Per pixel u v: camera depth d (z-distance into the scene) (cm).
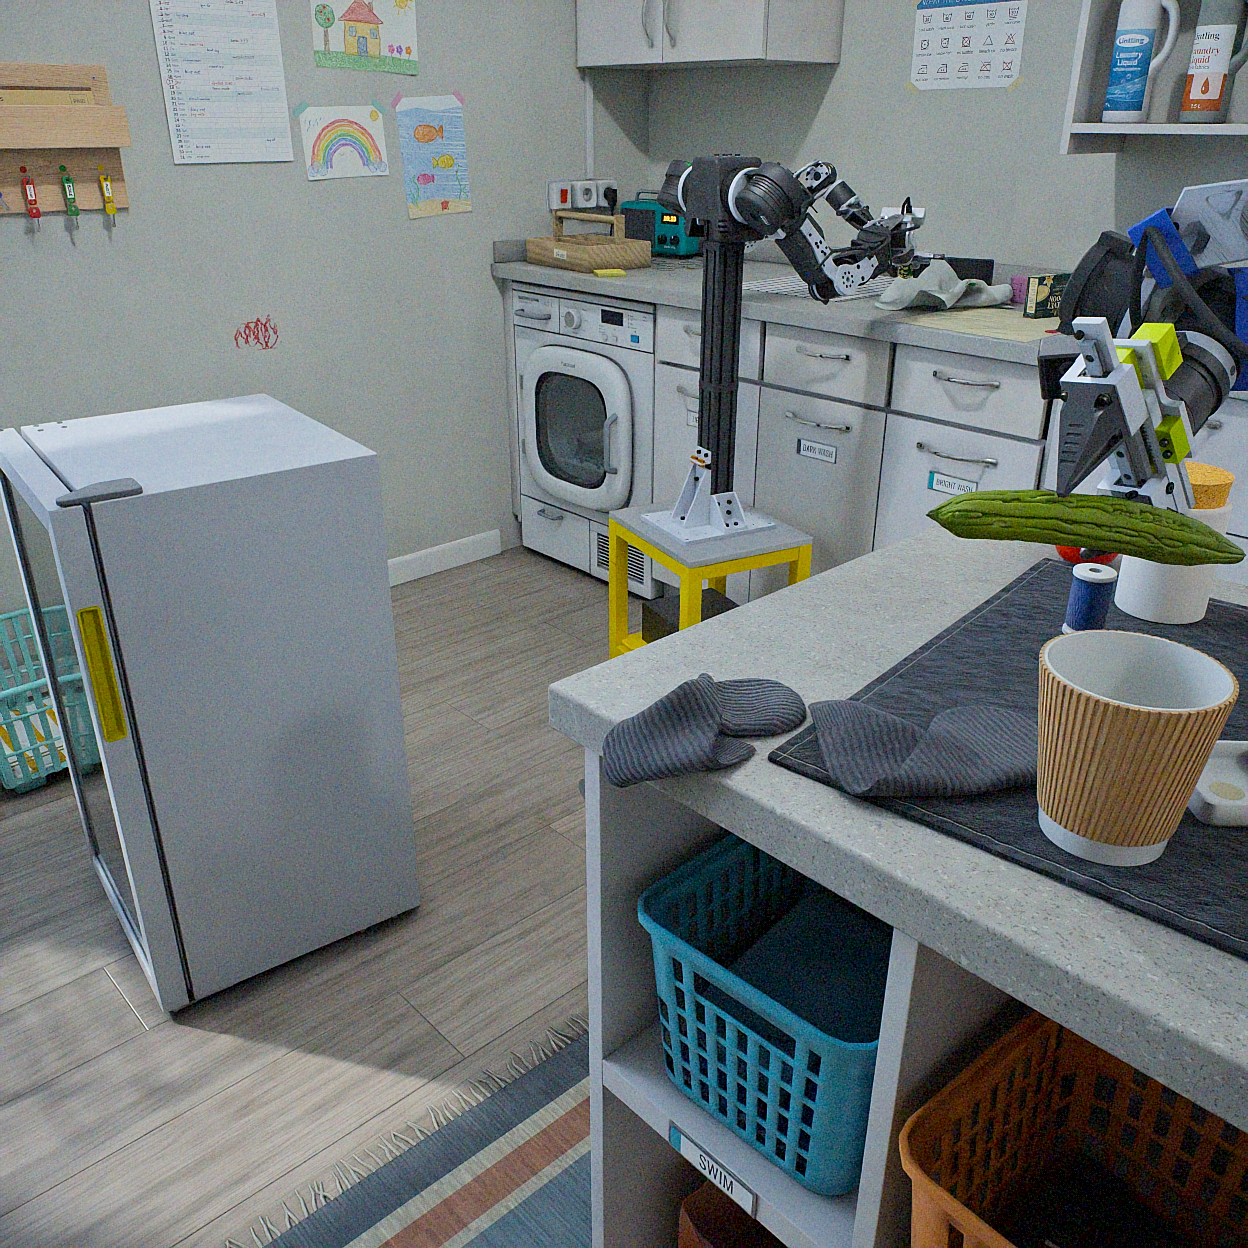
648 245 314.9
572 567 351.1
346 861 185.4
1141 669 66.4
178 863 166.8
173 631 154.0
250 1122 157.4
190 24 251.1
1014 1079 78.8
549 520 347.6
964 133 275.7
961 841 66.4
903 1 277.6
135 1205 145.4
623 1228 111.3
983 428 228.0
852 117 297.4
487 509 354.8
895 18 280.5
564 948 190.5
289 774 173.0
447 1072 165.7
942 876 63.3
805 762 73.8
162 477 152.2
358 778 181.1
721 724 76.6
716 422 236.3
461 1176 149.0
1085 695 59.2
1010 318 237.8
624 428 304.9
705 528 243.1
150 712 156.1
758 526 244.4
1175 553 69.4
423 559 342.1
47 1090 162.5
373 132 289.3
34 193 238.2
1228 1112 52.1
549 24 315.4
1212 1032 52.6
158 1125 156.9
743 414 273.0
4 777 232.2
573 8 319.1
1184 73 236.2
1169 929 59.2
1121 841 62.4
